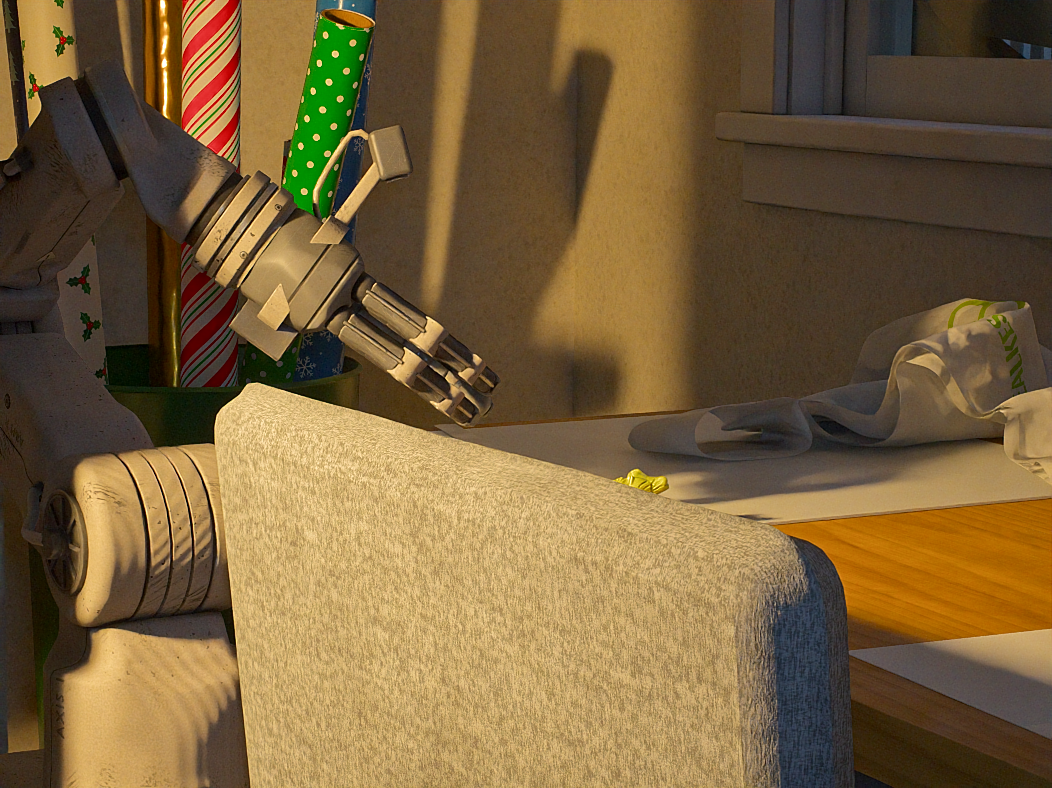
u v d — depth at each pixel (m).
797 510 1.389
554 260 2.684
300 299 1.271
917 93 2.236
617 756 0.883
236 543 1.129
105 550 1.225
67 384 1.366
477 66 2.612
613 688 0.878
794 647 0.804
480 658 0.955
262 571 1.110
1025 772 0.913
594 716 0.892
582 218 2.676
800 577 0.804
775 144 2.290
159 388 2.119
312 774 1.102
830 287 2.283
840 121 2.199
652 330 2.562
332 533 1.045
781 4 2.308
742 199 2.403
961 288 2.116
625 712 0.874
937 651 1.084
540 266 2.677
